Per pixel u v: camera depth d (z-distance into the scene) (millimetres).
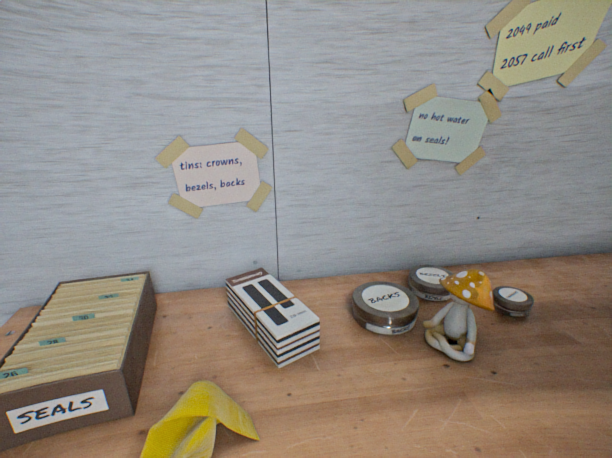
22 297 558
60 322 420
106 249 544
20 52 432
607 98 558
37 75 441
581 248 675
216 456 338
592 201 633
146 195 517
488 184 590
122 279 487
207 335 485
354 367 430
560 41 512
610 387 412
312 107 498
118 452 346
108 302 448
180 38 442
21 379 345
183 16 434
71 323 415
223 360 444
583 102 555
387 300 496
